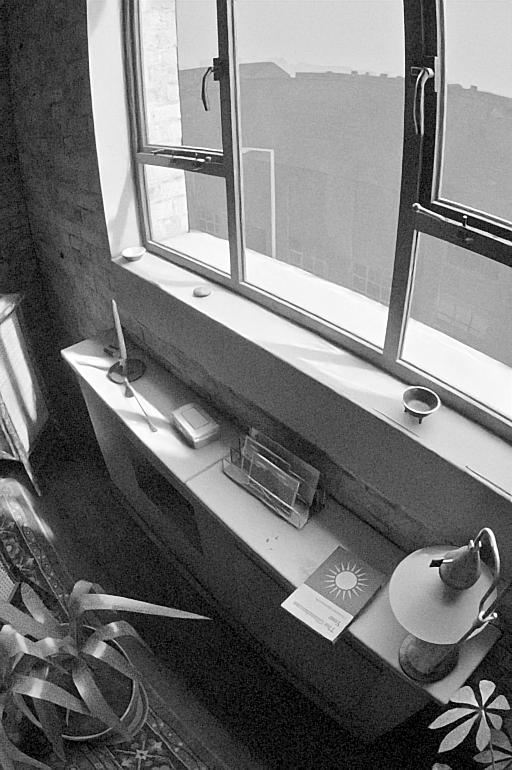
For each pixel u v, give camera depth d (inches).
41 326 107.26
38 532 80.07
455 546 34.20
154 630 65.62
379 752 46.98
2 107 73.95
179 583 72.96
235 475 47.27
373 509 40.64
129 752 47.60
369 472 38.56
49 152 66.81
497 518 29.00
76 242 72.00
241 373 47.84
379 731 43.11
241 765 46.98
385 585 36.63
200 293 50.90
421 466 33.37
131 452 65.71
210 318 47.95
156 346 62.65
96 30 42.49
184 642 64.04
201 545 61.56
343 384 38.34
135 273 57.75
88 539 79.82
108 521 83.33
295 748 49.03
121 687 46.11
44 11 48.51
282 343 43.44
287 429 46.63
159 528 72.38
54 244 82.67
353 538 40.93
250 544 41.00
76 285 80.69
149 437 52.53
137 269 58.69
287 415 44.62
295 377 41.10
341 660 40.15
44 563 74.53
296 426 44.22
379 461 36.98
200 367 55.37
